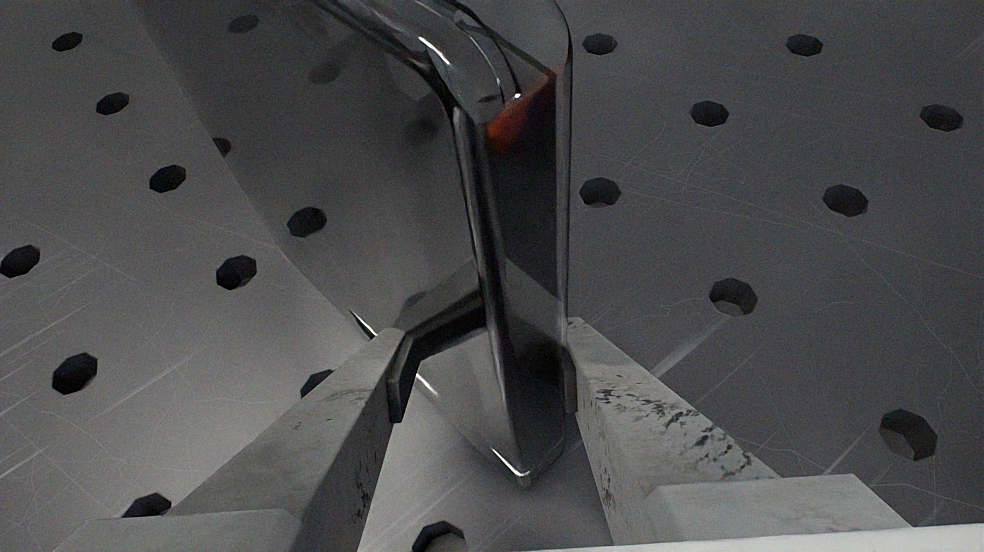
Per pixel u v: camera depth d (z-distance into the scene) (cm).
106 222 21.0
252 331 18.3
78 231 20.9
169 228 20.7
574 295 18.2
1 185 22.4
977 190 19.1
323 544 6.6
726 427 15.8
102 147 23.0
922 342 16.6
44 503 16.1
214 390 17.4
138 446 16.7
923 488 14.7
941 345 16.5
